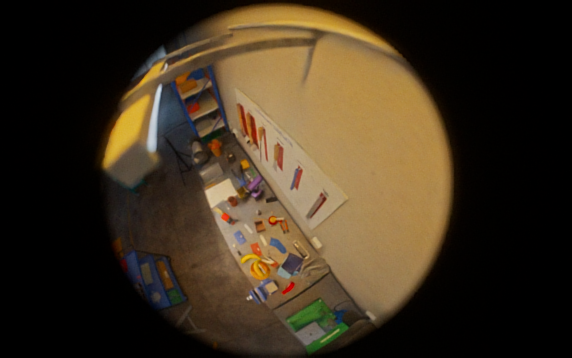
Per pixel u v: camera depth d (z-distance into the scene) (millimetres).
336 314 884
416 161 203
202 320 1325
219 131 2031
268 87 552
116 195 2281
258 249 1165
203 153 1429
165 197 2304
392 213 318
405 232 289
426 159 178
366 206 413
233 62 682
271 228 1267
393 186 286
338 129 371
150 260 1316
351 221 528
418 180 212
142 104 136
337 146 411
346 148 382
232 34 481
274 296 973
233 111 1281
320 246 988
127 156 104
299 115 492
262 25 296
